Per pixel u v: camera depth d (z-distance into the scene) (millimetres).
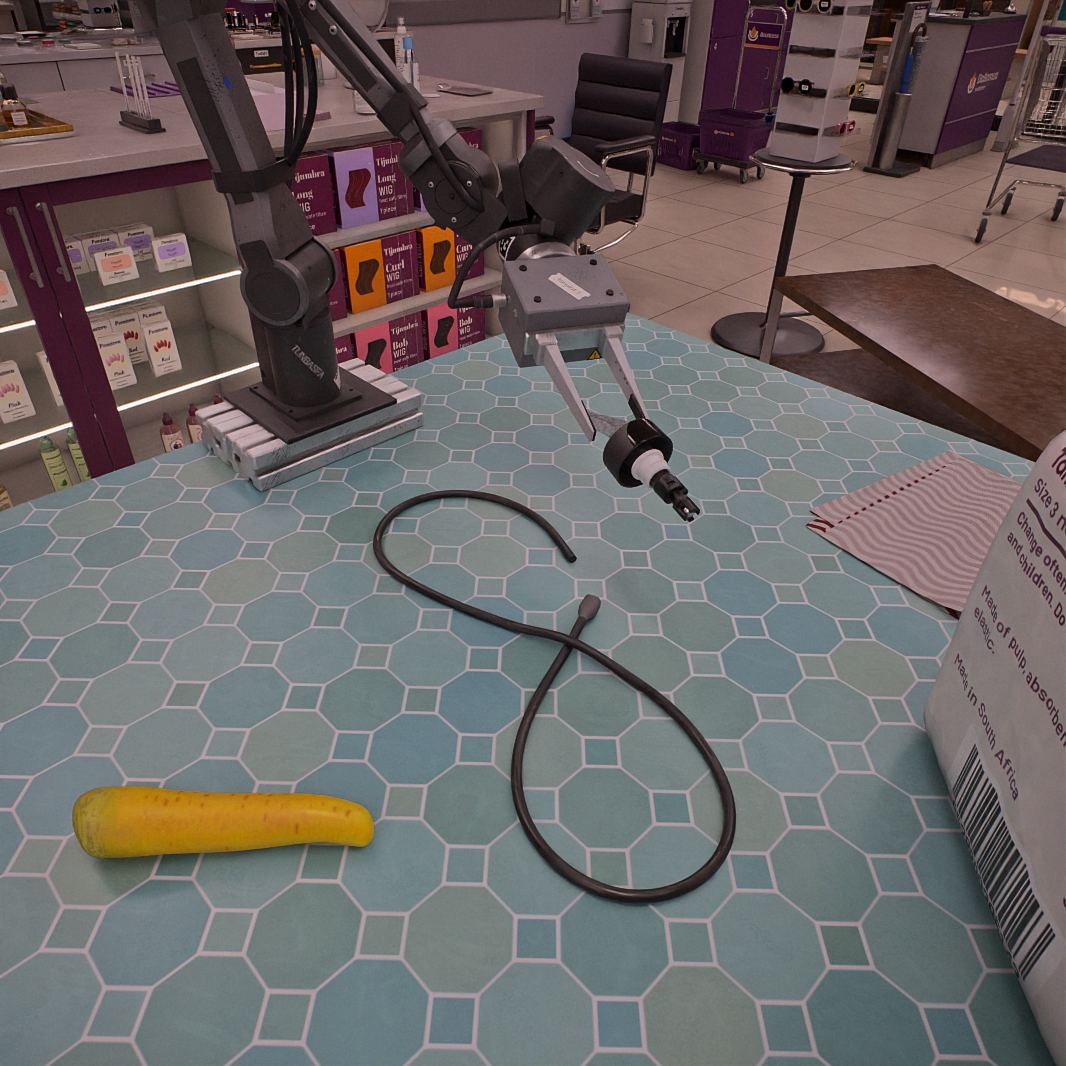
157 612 627
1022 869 398
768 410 922
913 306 2363
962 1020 400
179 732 533
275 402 806
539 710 555
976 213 4908
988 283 3873
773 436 873
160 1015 394
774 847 474
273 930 429
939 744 501
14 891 443
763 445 857
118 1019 392
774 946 427
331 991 405
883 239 4426
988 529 733
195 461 807
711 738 539
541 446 846
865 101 7840
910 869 465
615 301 621
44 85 3333
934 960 423
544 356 616
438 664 588
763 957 423
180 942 423
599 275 638
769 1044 389
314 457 790
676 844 475
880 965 420
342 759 519
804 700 568
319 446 797
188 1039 386
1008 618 424
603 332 626
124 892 444
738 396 949
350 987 406
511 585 662
